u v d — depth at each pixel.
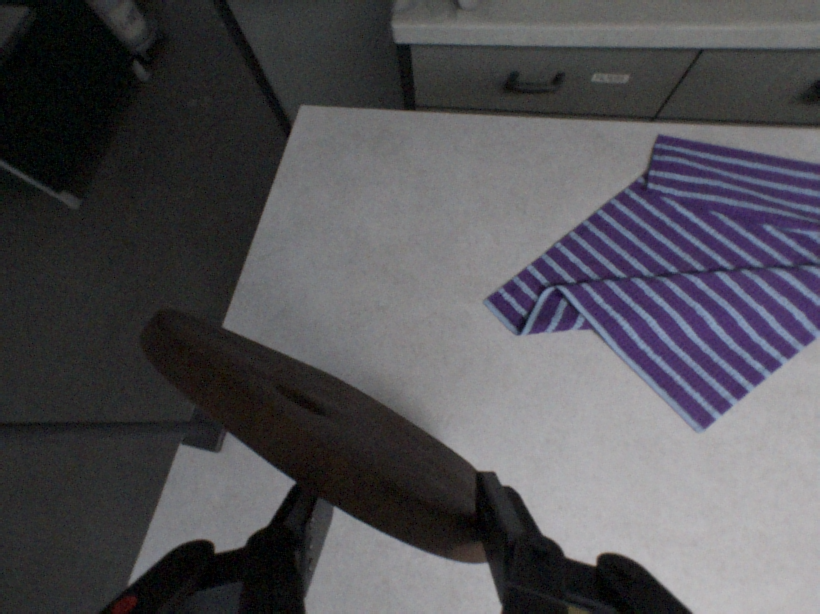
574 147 0.590
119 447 1.425
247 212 1.714
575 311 0.495
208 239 1.692
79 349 1.588
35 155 1.641
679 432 0.443
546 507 0.435
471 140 0.620
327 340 0.537
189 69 2.087
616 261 0.518
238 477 0.490
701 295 0.476
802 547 0.395
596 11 0.639
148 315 1.600
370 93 1.139
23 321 1.671
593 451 0.447
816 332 0.456
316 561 0.111
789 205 0.511
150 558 0.472
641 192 0.547
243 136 1.872
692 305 0.473
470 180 0.595
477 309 0.523
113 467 1.403
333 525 0.457
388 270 0.561
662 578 0.401
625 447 0.445
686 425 0.444
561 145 0.594
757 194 0.518
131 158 1.919
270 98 1.210
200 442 0.500
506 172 0.591
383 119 0.659
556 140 0.598
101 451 1.429
